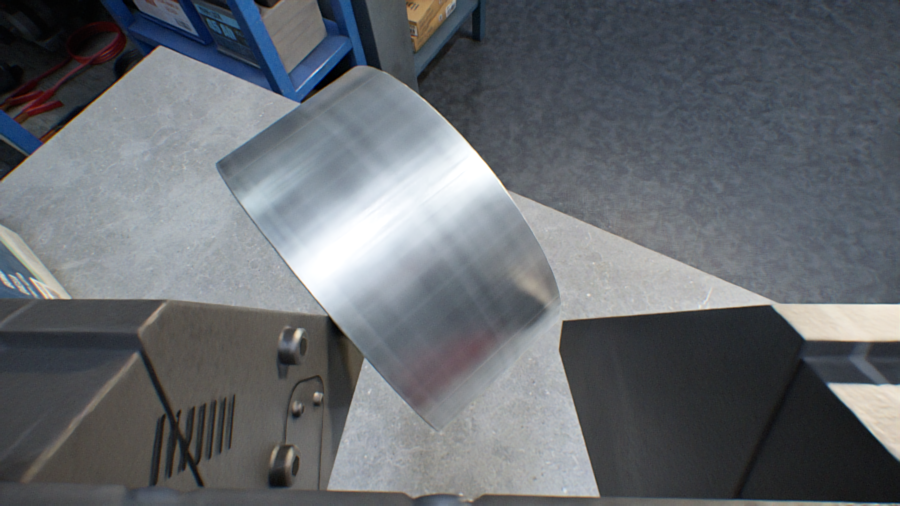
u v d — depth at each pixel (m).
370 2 1.113
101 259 0.465
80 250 0.472
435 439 0.367
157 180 0.509
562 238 0.443
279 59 0.973
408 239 0.102
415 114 0.109
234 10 0.856
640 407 0.073
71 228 0.486
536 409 0.372
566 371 0.124
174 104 0.563
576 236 0.443
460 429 0.369
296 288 0.436
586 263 0.430
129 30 1.216
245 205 0.104
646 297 0.411
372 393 0.386
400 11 1.234
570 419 0.367
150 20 1.209
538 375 0.385
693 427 0.056
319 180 0.104
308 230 0.100
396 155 0.105
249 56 1.080
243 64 1.117
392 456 0.363
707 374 0.053
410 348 0.104
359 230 0.100
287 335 0.072
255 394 0.063
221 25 1.034
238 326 0.058
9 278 0.369
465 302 0.107
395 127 0.108
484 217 0.106
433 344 0.106
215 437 0.053
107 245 0.473
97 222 0.487
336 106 0.116
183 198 0.495
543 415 0.370
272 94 0.560
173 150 0.528
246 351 0.060
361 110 0.112
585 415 0.105
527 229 0.110
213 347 0.052
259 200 0.104
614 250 0.434
